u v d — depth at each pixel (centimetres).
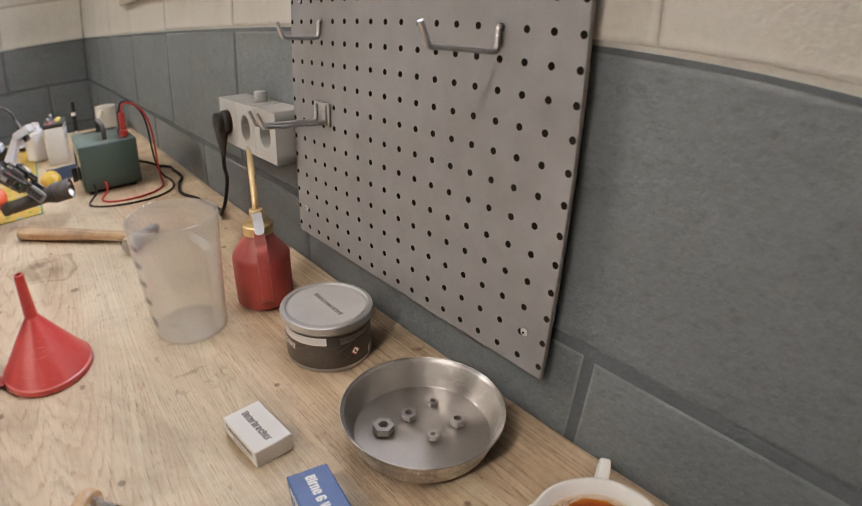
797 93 25.7
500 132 41.4
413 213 53.4
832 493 29.1
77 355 52.3
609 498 35.3
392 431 46.4
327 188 65.8
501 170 42.6
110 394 49.9
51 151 128.9
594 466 44.7
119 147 107.3
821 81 24.4
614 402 43.1
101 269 75.2
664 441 39.9
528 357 46.3
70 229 83.4
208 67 96.4
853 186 24.5
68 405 47.6
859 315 25.9
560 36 34.4
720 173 30.9
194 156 117.4
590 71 36.2
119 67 176.5
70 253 80.0
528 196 41.2
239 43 81.9
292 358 57.0
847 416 27.5
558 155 37.8
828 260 26.7
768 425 32.2
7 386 47.5
